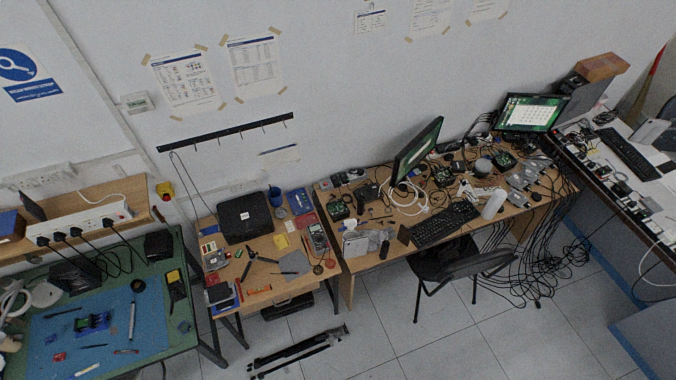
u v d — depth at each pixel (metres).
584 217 2.759
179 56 1.359
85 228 1.508
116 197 1.632
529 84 2.307
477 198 2.186
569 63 2.290
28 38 1.148
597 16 2.045
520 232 2.799
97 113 1.416
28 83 1.245
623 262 2.566
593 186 2.232
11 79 1.217
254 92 1.600
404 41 1.686
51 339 1.720
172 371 2.334
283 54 1.510
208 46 1.371
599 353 2.394
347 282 2.240
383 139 2.195
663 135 2.590
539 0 1.797
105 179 1.673
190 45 1.344
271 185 2.143
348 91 1.797
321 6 1.411
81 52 1.232
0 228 1.460
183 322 1.760
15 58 1.175
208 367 2.347
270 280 1.898
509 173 2.307
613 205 2.146
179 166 1.773
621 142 2.408
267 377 2.312
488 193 2.207
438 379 2.304
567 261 2.770
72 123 1.411
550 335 2.459
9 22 1.100
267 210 2.006
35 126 1.369
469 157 2.385
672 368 2.141
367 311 2.551
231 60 1.446
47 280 1.840
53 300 1.816
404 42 1.691
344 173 2.224
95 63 1.274
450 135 2.425
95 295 1.842
